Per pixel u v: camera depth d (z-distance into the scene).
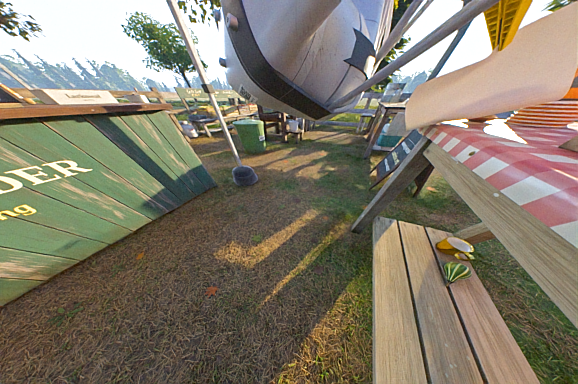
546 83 0.233
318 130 3.933
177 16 0.630
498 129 0.266
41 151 0.569
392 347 0.391
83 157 0.664
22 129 0.523
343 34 0.080
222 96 3.607
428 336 0.409
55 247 0.681
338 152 2.369
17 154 0.530
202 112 3.100
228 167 1.860
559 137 0.213
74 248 0.735
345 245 0.885
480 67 0.249
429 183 1.522
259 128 2.022
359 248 0.856
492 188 0.200
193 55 0.731
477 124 0.314
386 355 0.378
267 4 0.057
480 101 0.277
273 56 0.072
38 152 0.564
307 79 0.091
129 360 0.497
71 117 0.602
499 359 0.373
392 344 0.395
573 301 0.111
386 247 0.650
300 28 0.059
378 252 0.629
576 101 0.253
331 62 0.087
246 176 1.378
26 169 0.554
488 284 0.703
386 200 0.640
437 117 0.312
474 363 0.368
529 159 0.138
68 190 0.658
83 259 0.778
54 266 0.697
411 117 0.328
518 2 0.177
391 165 1.252
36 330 0.561
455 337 0.407
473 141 0.206
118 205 0.831
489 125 0.304
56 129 0.581
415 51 0.078
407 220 1.067
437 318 0.442
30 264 0.635
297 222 1.045
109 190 0.777
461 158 0.212
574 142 0.158
